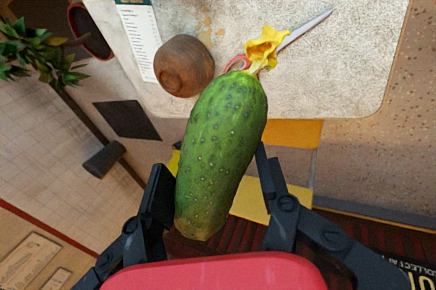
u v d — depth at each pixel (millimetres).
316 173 1532
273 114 436
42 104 2175
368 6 257
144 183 3487
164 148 2302
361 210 1515
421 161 1116
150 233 115
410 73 866
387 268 73
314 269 70
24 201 2095
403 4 242
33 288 2208
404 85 906
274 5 299
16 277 2068
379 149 1174
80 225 2600
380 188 1369
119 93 1919
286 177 1721
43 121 2192
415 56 821
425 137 1020
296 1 284
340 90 342
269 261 73
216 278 73
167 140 2147
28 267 2149
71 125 2435
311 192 666
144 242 101
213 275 75
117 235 3086
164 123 1946
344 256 80
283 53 340
